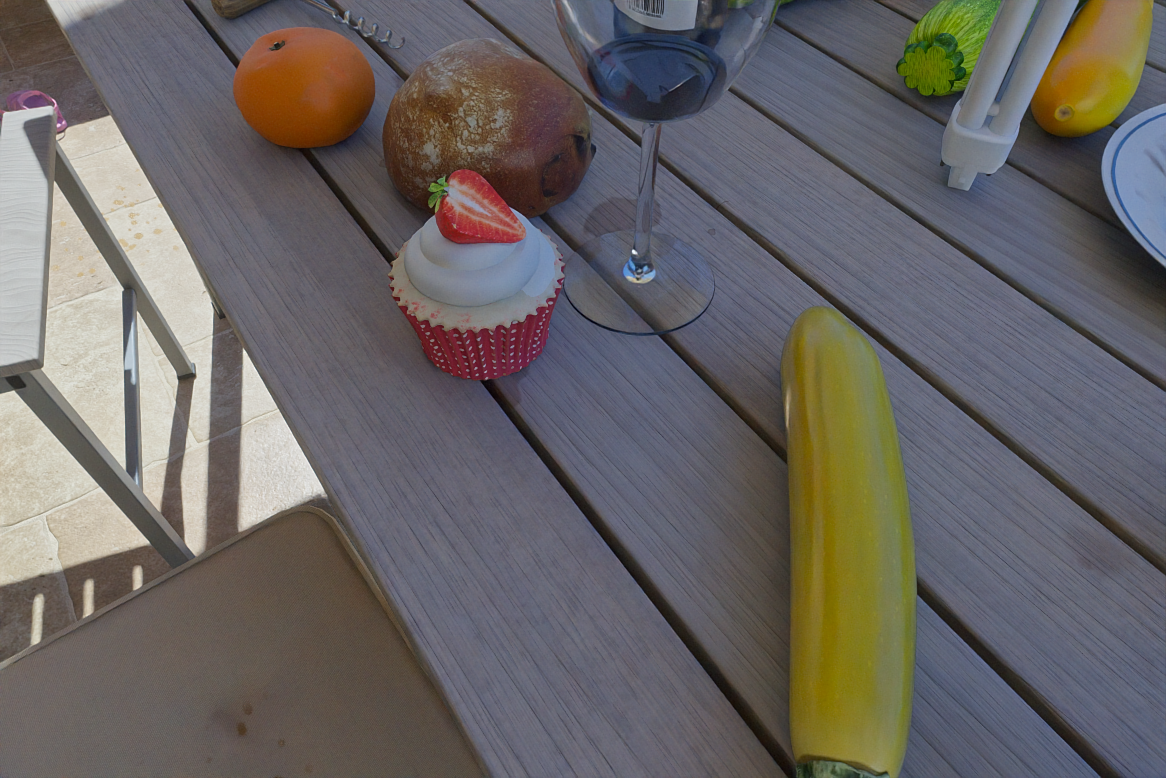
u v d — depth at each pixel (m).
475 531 0.293
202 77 0.481
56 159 0.989
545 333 0.344
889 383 0.341
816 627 0.240
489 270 0.302
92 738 0.483
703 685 0.260
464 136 0.371
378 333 0.354
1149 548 0.295
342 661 0.514
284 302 0.365
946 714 0.256
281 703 0.502
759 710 0.255
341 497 0.302
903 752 0.224
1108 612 0.278
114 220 1.542
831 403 0.283
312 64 0.403
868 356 0.298
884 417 0.282
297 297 0.367
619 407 0.331
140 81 0.477
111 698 0.499
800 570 0.257
